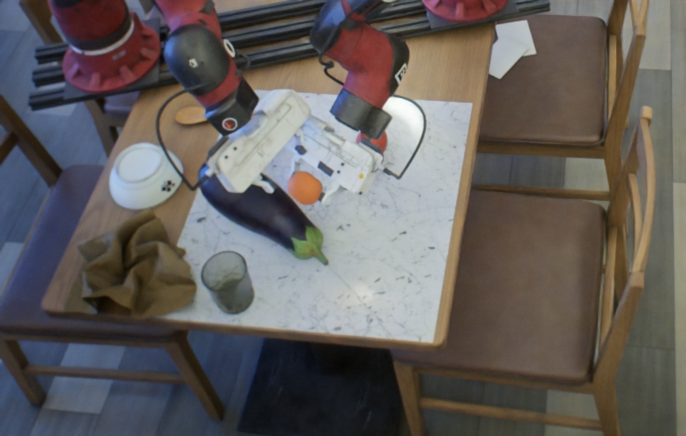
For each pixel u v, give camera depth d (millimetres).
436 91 2139
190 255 1882
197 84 1635
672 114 2974
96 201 1981
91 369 2289
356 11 1680
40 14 2330
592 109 2440
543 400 2386
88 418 2408
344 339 1757
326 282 1828
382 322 1767
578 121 2414
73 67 2159
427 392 2413
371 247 1876
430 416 2372
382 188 1968
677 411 2352
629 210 2746
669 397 2376
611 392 2010
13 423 2408
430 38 2250
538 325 2045
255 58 2191
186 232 1919
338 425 2349
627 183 2116
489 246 2178
